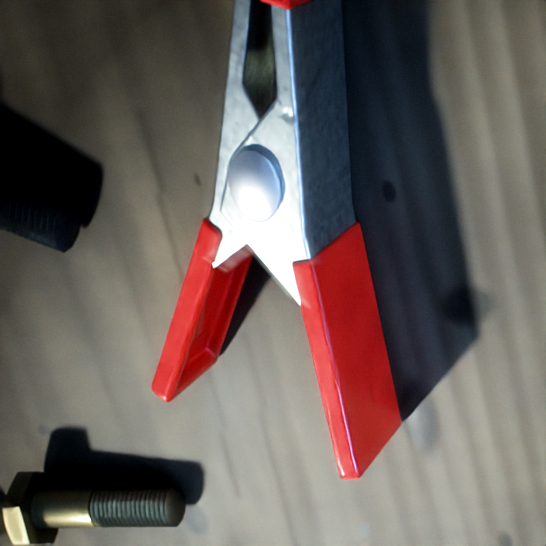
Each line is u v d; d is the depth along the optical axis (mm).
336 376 235
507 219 234
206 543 302
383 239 248
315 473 279
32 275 293
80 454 309
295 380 271
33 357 303
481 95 227
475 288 243
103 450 305
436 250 243
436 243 243
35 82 270
